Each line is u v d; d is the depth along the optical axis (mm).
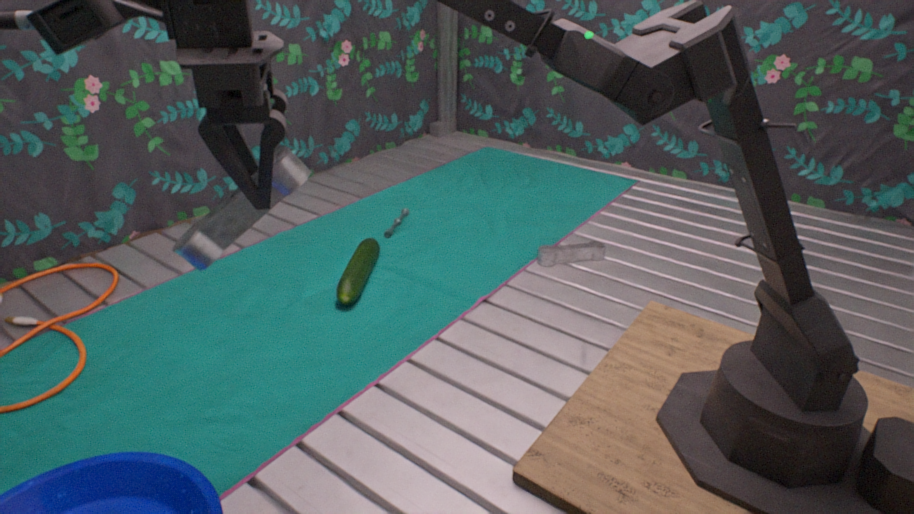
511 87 1496
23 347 736
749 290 867
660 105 363
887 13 982
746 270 922
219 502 491
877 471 486
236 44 367
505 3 356
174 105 1012
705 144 1247
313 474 557
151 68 968
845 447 495
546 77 1417
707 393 623
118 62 922
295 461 572
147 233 1502
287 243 1004
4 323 786
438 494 537
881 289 870
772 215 433
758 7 1096
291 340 751
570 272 916
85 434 602
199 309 816
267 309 817
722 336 732
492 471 561
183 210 1088
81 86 886
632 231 1053
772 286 496
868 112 1049
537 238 1024
